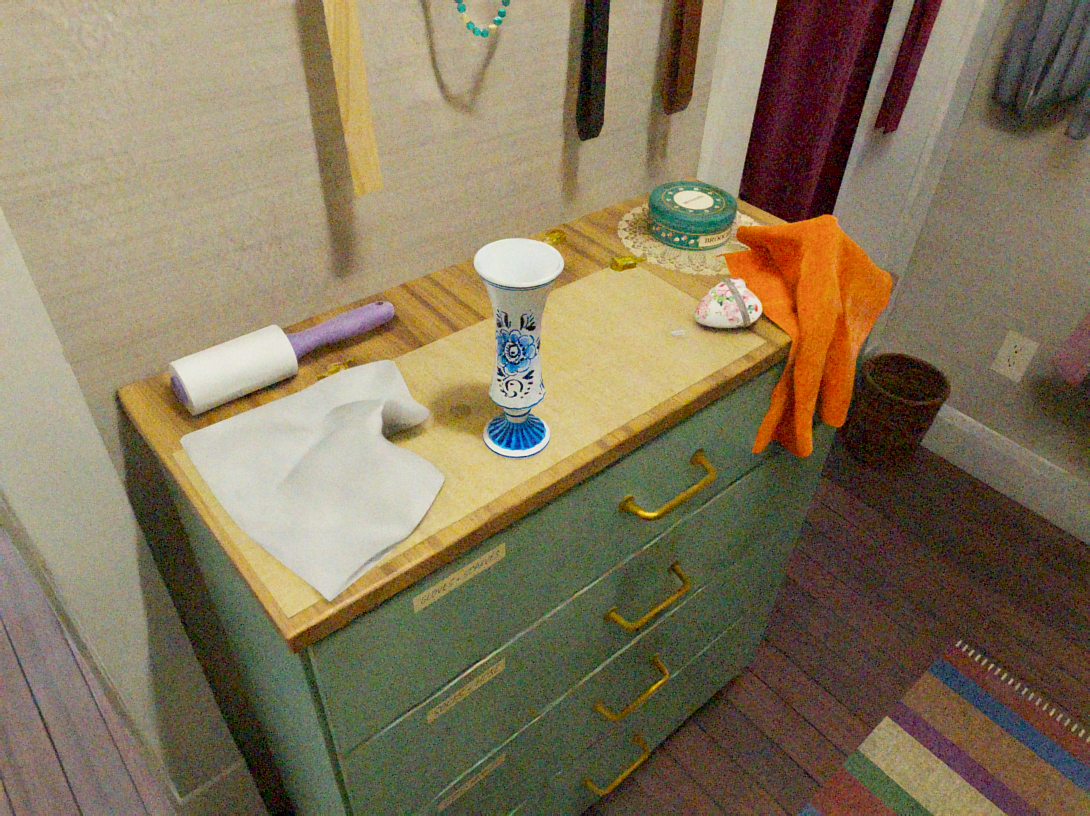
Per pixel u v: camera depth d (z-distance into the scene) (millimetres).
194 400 713
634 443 761
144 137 669
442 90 837
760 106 1526
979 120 1723
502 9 777
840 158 1927
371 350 829
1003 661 1646
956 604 1750
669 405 785
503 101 897
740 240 965
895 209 1789
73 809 1342
